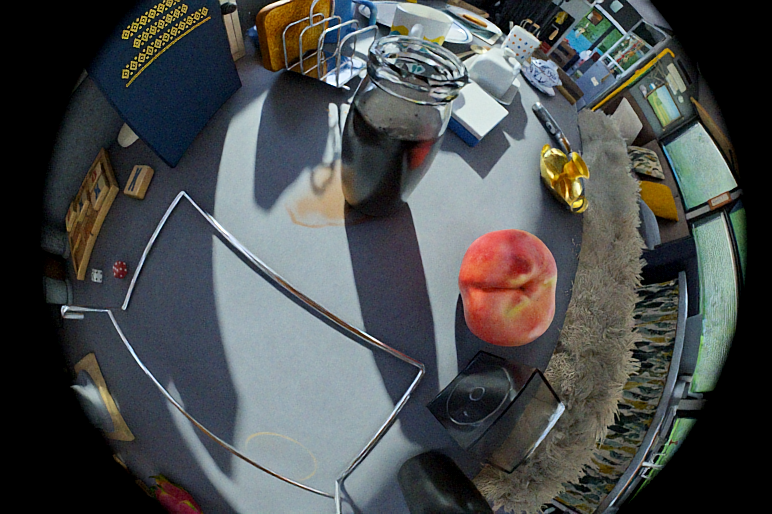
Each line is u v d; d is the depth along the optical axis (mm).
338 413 142
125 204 121
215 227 149
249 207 166
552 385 182
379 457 135
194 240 146
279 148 185
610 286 191
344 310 166
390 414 147
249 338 141
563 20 652
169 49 60
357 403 148
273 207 171
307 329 155
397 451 140
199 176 158
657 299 409
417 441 147
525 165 258
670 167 724
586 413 125
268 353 142
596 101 1254
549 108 346
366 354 161
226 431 107
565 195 265
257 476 96
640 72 560
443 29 184
